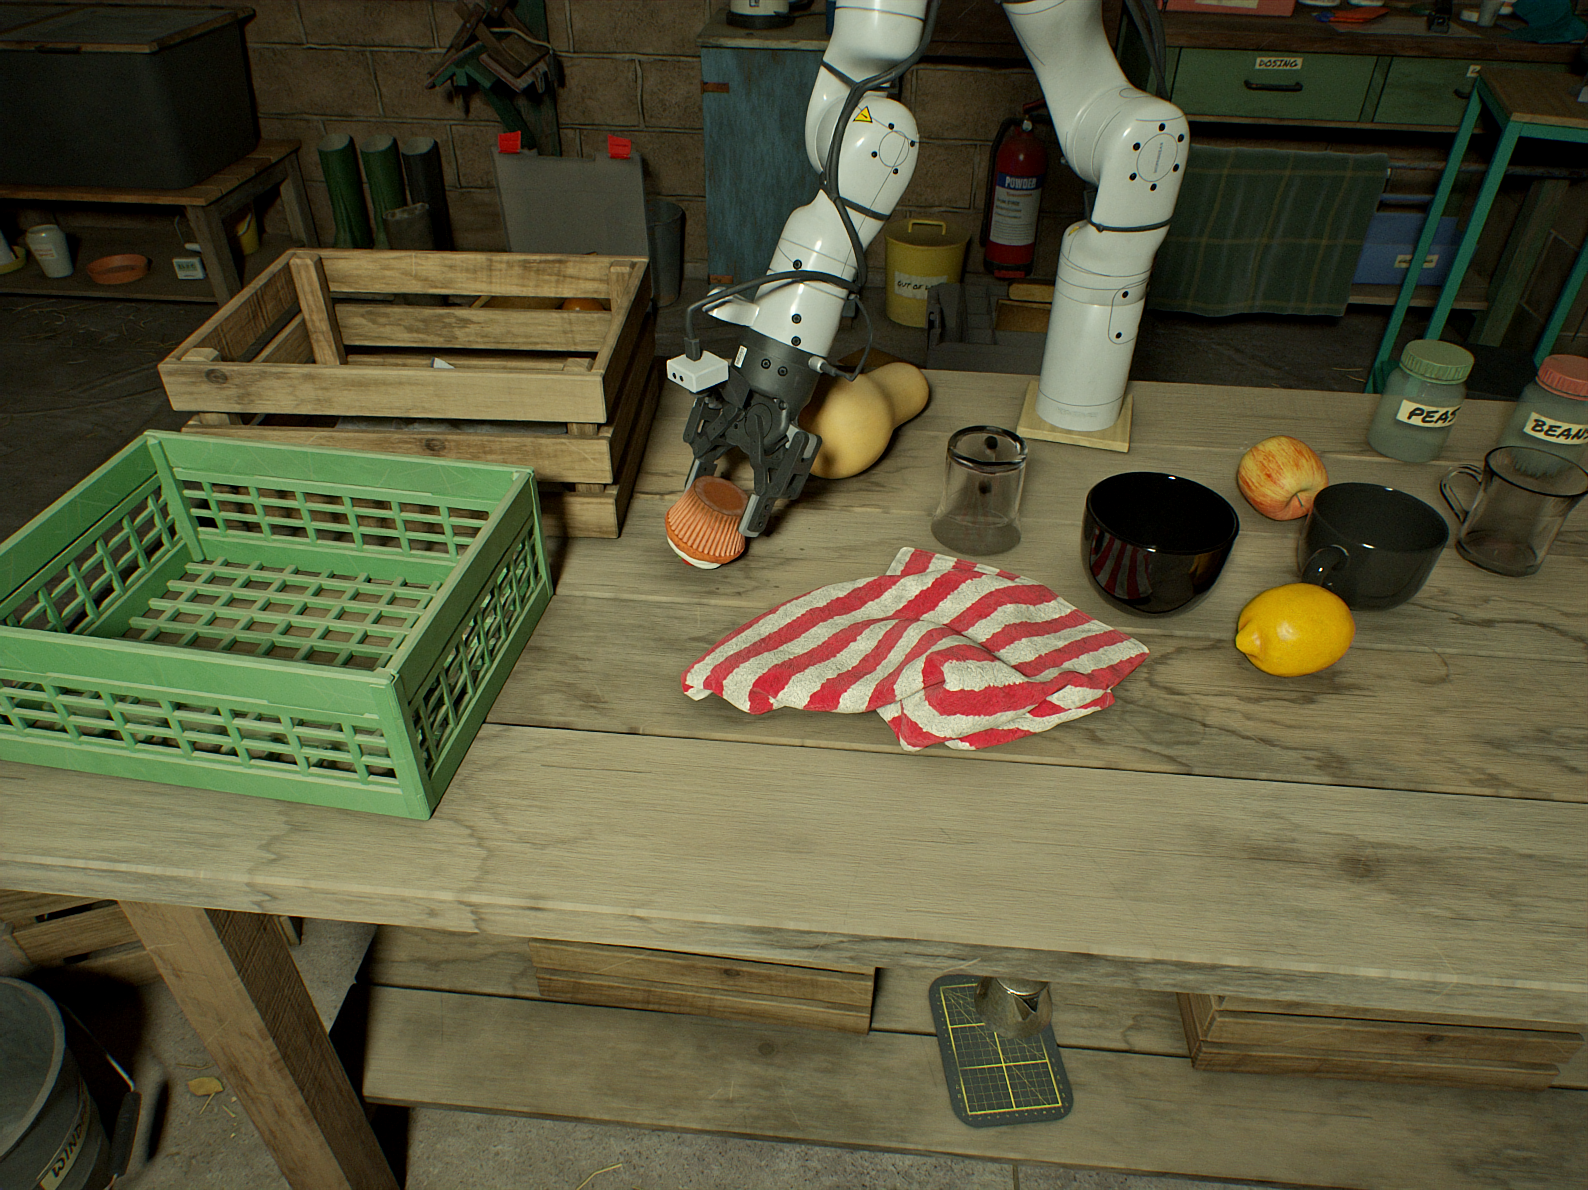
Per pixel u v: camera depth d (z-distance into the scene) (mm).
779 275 839
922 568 975
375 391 920
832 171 832
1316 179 2617
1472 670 883
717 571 975
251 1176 1298
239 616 907
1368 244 2888
